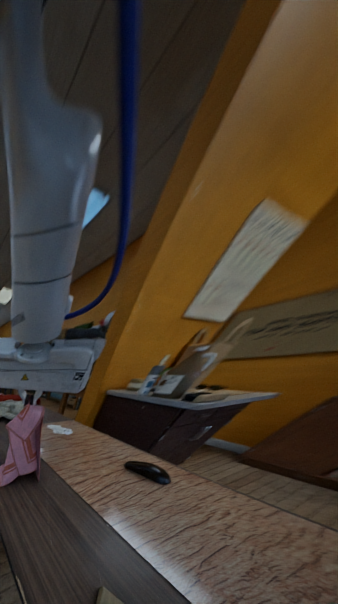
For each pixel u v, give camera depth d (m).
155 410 1.058
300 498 1.404
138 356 1.234
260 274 1.197
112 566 0.264
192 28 1.286
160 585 0.246
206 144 0.729
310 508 1.314
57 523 0.329
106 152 1.714
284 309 1.725
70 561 0.267
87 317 3.641
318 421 1.487
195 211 0.824
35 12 0.092
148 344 1.200
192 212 0.821
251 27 0.668
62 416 1.017
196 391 1.286
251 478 1.614
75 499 0.390
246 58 0.670
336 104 0.838
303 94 0.769
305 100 0.782
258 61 0.668
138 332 1.101
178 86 1.449
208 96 0.729
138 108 1.509
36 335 0.181
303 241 1.666
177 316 1.150
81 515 0.349
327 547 0.321
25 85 0.094
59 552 0.279
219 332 2.059
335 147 0.935
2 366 0.249
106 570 0.258
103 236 2.600
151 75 1.397
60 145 0.102
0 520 0.331
